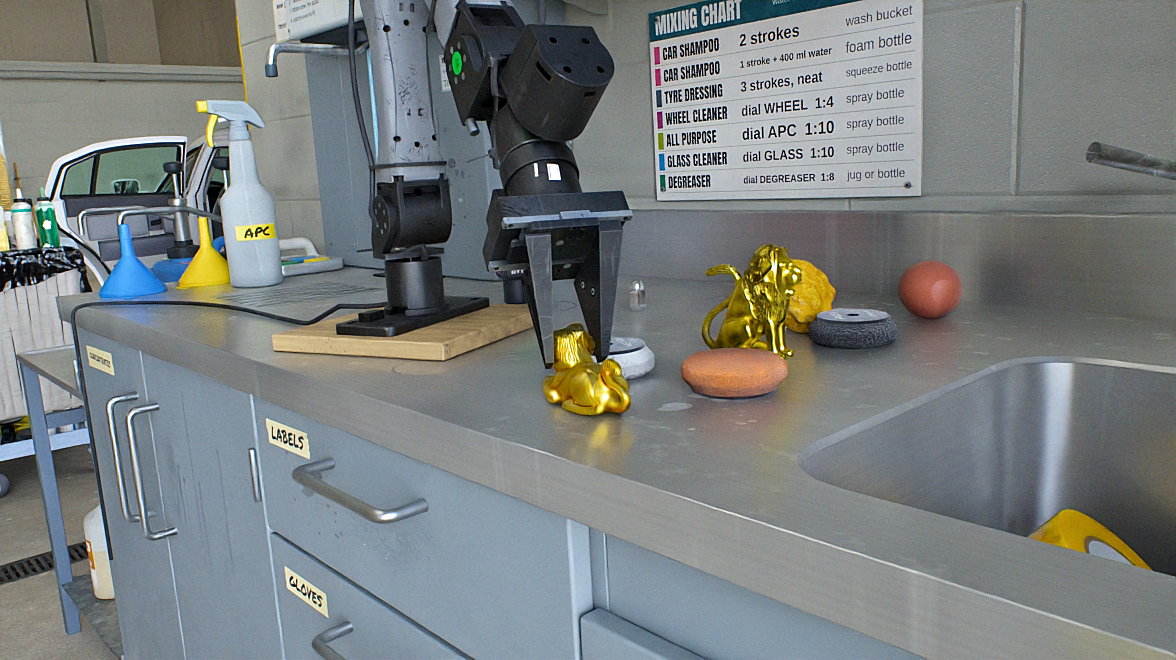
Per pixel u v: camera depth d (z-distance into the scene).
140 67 10.755
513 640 0.653
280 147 2.301
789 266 0.758
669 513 0.488
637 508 0.507
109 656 2.094
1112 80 0.883
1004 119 0.964
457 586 0.700
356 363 0.856
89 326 1.377
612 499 0.522
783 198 1.182
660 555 0.552
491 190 1.371
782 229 1.172
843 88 1.091
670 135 1.308
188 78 10.939
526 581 0.628
